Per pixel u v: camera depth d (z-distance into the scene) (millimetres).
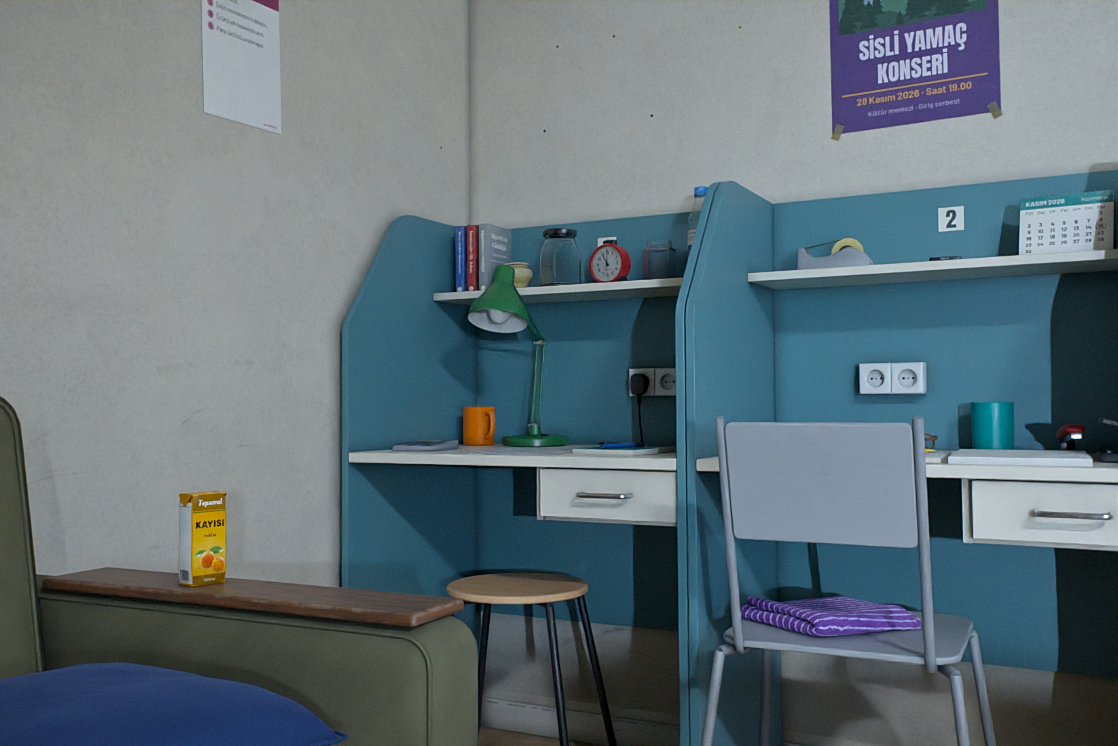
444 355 2648
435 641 1169
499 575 2418
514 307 2341
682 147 2565
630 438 2574
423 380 2564
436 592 2596
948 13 2291
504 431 2739
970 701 2239
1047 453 1849
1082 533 1656
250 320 2102
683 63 2569
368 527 2362
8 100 1654
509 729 2733
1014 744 2199
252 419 2102
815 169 2415
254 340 2111
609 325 2608
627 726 2582
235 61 2081
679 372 1954
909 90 2323
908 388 2238
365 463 2357
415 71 2628
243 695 1076
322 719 1203
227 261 2051
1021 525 1695
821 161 2409
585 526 2625
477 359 2782
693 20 2560
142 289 1870
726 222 2122
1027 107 2216
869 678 2334
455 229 2631
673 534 2517
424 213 2649
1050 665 2143
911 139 2320
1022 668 2195
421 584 2540
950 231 2248
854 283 2292
